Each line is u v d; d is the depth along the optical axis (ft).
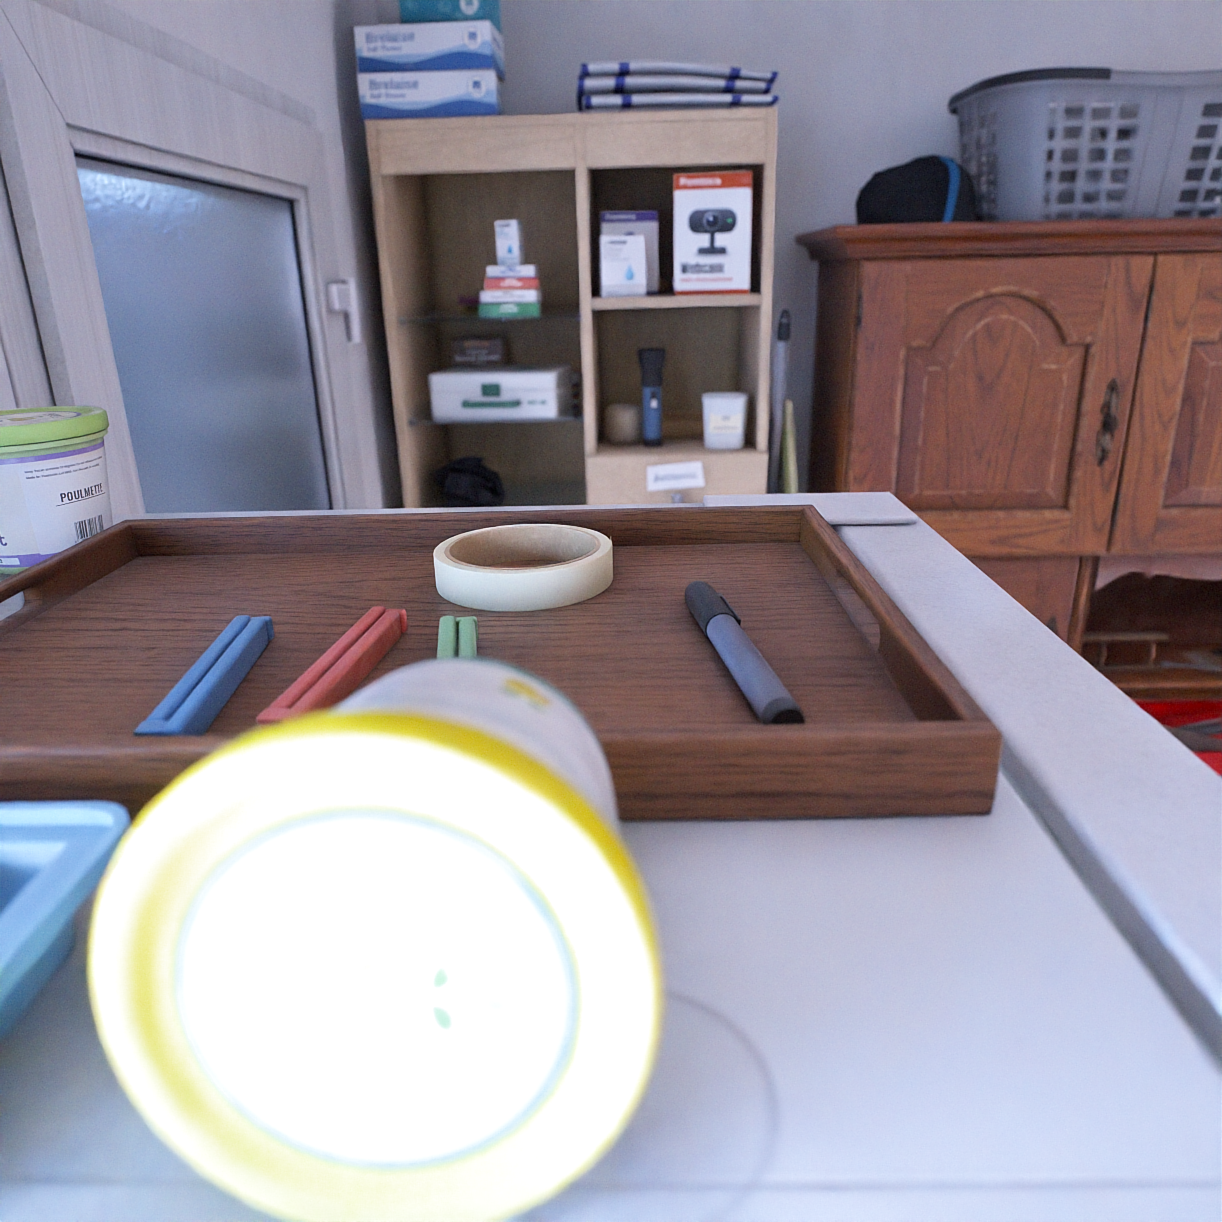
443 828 0.460
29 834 0.744
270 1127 0.500
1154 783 0.967
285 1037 0.488
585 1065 0.487
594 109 5.141
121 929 0.472
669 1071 0.629
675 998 0.693
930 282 5.201
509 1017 0.482
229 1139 0.502
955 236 5.079
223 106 3.481
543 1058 0.486
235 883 0.470
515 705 0.603
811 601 1.436
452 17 4.943
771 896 0.804
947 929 0.757
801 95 6.015
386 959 0.477
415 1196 0.506
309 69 4.646
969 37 5.878
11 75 2.279
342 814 0.460
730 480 5.656
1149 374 5.349
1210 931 0.750
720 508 1.734
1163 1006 0.671
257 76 3.997
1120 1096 0.599
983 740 0.878
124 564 1.718
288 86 4.359
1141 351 5.321
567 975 0.476
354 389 5.334
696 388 6.648
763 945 0.745
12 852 0.737
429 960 0.476
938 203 5.255
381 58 5.004
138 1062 0.488
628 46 5.938
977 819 0.907
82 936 0.774
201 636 1.356
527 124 5.055
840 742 0.880
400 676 0.653
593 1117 0.487
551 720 0.622
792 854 0.861
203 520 1.747
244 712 1.112
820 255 5.965
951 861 0.844
